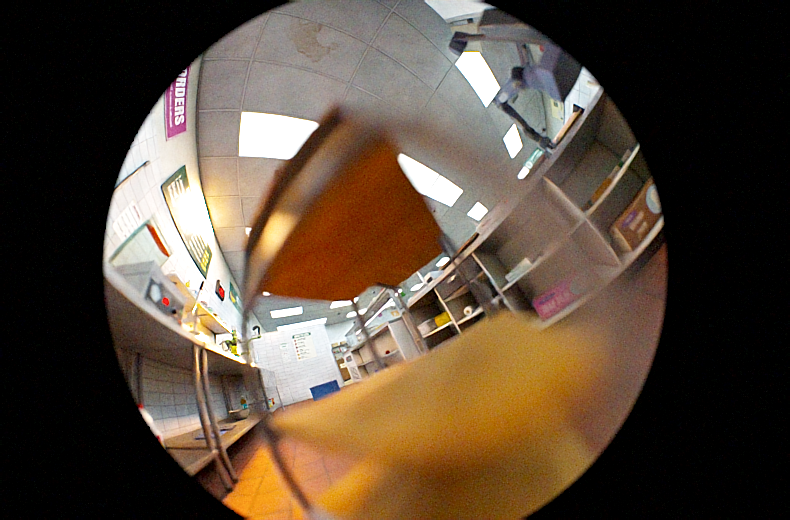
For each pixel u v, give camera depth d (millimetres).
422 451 58
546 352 70
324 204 251
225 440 307
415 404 125
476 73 1102
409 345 1636
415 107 1592
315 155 245
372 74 1041
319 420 158
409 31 552
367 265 486
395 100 1436
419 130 78
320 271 404
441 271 1724
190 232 977
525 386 58
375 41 649
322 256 360
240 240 2108
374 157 216
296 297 452
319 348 4066
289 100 978
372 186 264
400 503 85
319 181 142
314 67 760
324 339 4311
